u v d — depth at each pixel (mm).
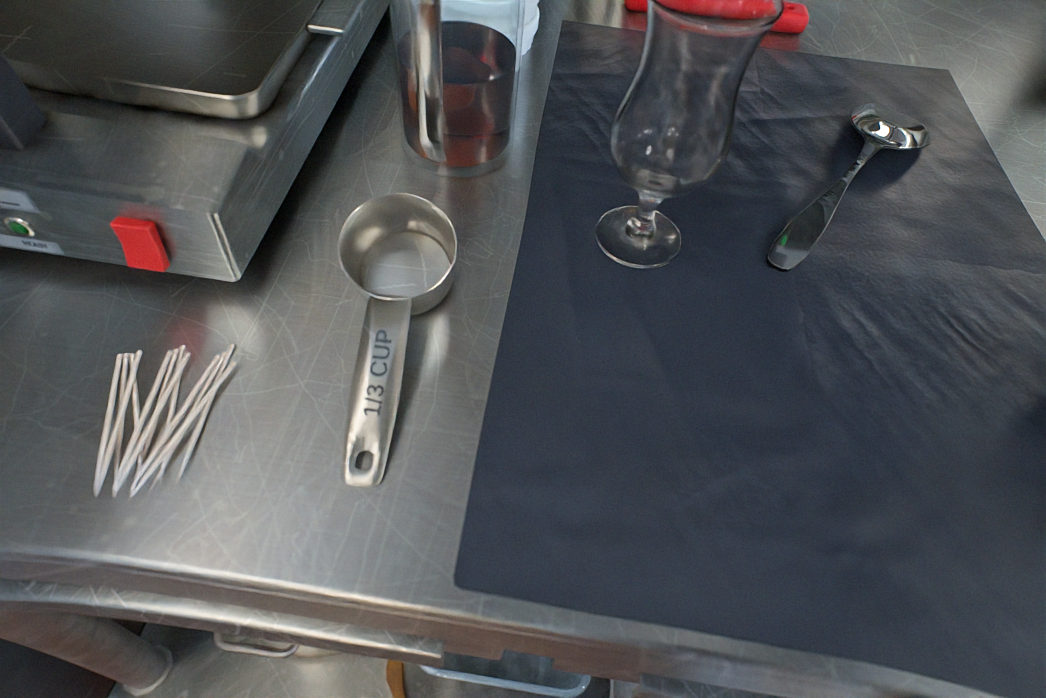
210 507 267
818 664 248
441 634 275
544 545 267
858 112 454
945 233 409
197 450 282
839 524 282
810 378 330
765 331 348
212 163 305
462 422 300
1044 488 303
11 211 308
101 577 272
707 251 383
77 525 259
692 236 391
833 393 326
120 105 347
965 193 436
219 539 260
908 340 352
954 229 412
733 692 292
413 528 268
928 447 311
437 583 255
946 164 455
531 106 465
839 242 397
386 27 515
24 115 300
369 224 333
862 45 555
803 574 268
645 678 293
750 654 248
